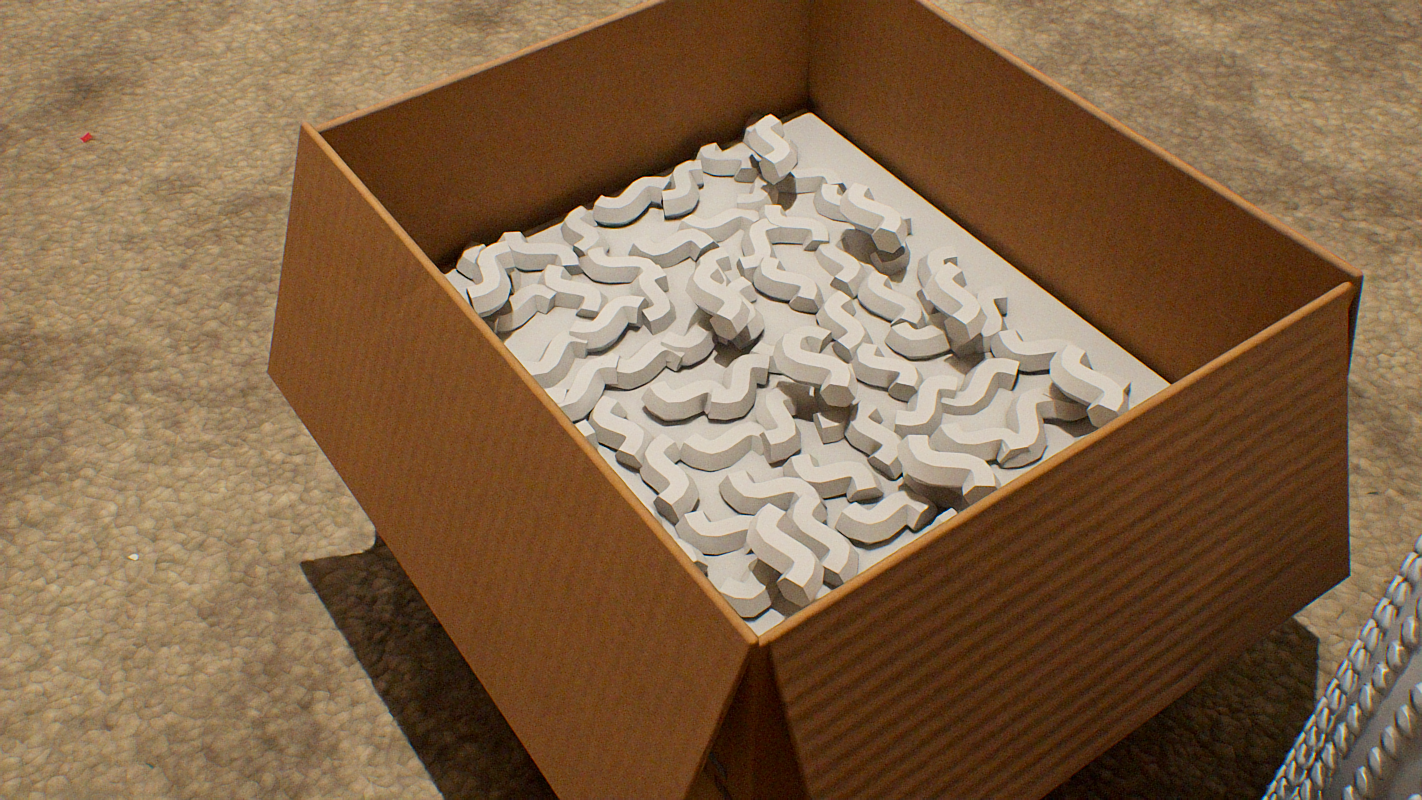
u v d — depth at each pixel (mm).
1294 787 504
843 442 555
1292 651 651
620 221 646
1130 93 955
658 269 616
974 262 628
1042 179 591
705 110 677
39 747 627
